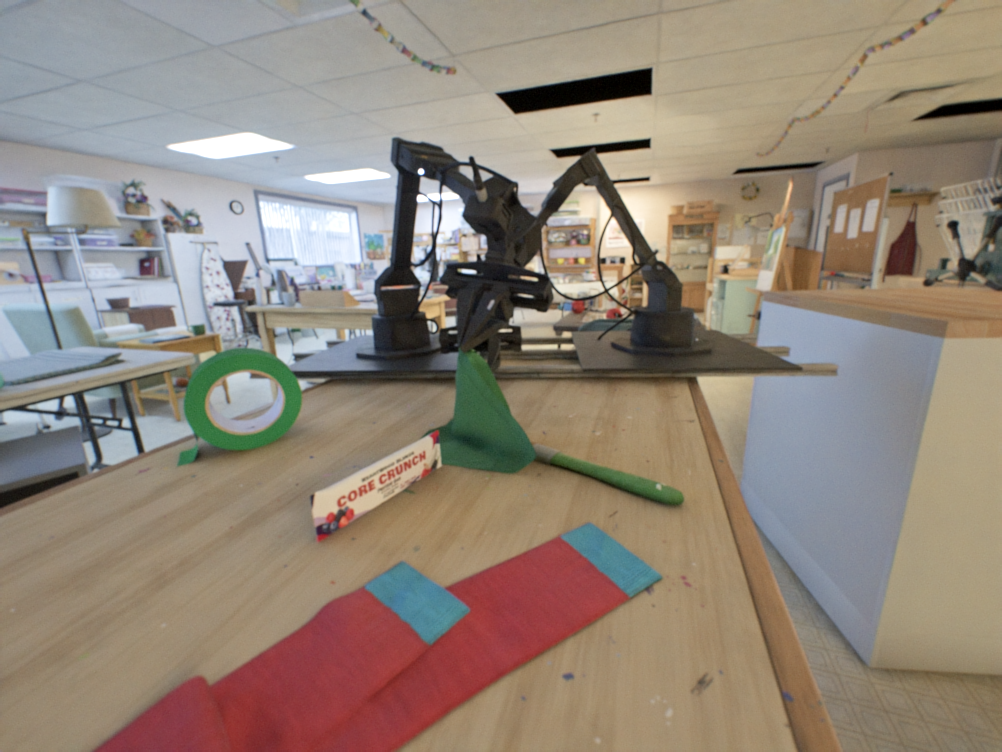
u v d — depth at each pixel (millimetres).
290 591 292
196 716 198
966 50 2683
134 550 340
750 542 326
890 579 1016
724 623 256
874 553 1061
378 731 201
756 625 254
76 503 411
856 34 2439
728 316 4676
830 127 4305
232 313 5203
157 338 2948
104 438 2717
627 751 192
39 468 1043
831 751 189
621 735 198
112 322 4138
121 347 2954
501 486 418
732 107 3612
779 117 3926
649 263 842
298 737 198
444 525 359
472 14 2121
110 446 2591
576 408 625
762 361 754
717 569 300
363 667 228
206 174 5577
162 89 2886
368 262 9036
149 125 3603
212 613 275
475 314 482
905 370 964
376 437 544
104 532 364
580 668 231
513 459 450
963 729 939
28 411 1522
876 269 3692
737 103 3518
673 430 537
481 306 483
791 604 1284
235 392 3621
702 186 7307
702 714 206
